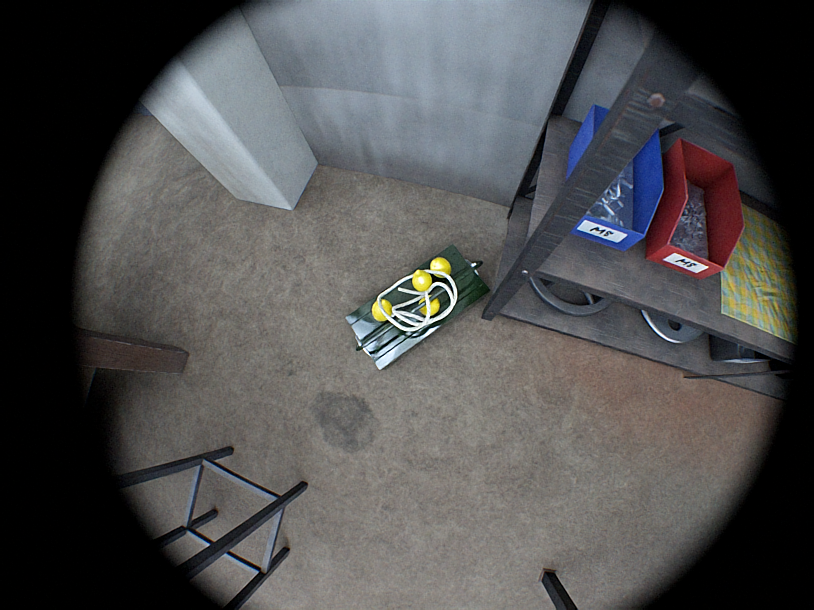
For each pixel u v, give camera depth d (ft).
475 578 2.558
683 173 1.445
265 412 3.000
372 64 2.110
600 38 1.424
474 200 3.599
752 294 1.671
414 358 3.136
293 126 3.002
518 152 2.660
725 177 1.543
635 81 0.577
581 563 2.557
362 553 2.635
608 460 2.831
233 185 3.269
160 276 3.429
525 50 1.687
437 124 2.615
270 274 3.395
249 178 3.000
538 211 1.825
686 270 1.670
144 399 3.016
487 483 2.812
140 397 3.021
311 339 3.196
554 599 2.147
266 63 2.238
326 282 3.357
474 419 2.974
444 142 2.825
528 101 2.088
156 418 2.961
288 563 2.588
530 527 2.685
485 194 3.462
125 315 3.298
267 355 3.156
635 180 1.752
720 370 2.649
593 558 2.565
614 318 2.813
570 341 3.156
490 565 2.592
